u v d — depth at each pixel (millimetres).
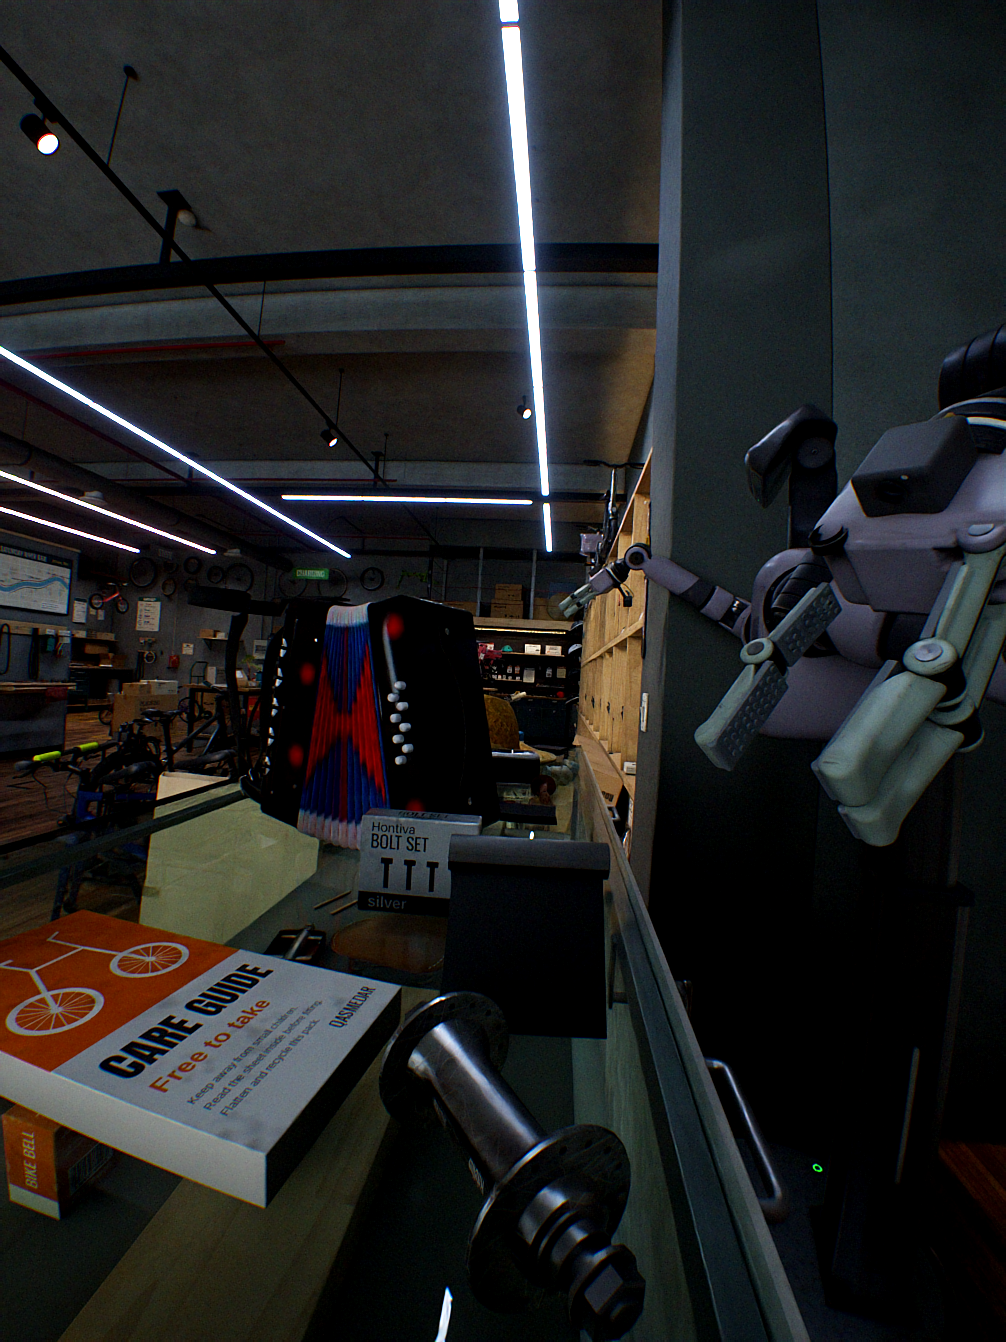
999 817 1360
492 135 2605
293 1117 173
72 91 2310
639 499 2524
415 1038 191
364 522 10226
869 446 1413
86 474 6059
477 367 4818
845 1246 714
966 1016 1353
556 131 2563
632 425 5750
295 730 529
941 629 168
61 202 3006
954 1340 628
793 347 1437
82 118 2463
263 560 10173
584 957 274
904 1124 689
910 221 1414
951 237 1403
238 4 1977
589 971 270
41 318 4086
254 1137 163
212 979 250
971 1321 833
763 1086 1397
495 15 2033
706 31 1479
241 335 3926
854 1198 715
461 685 498
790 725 727
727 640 1436
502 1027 209
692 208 1471
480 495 6733
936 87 1413
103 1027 207
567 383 5001
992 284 1390
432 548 9695
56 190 2913
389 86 2361
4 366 4339
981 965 1353
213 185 2935
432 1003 194
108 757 2636
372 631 486
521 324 3722
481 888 291
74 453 7197
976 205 1397
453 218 3164
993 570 177
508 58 1743
